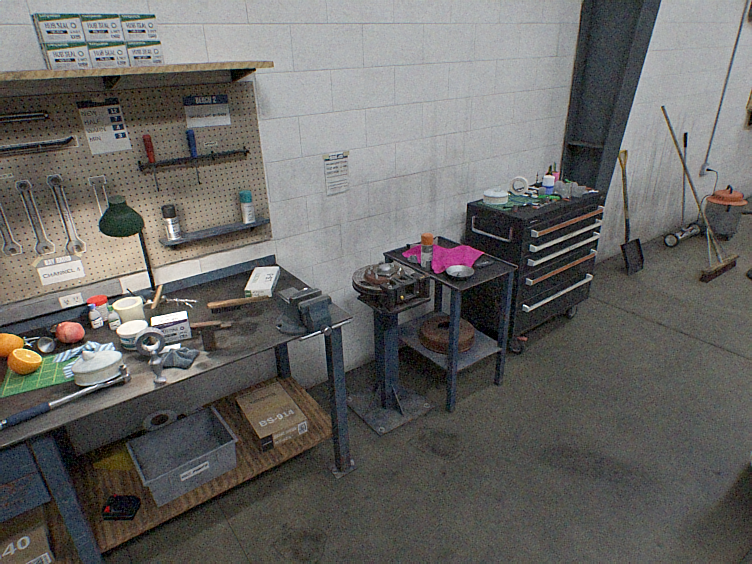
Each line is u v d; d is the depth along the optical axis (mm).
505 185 3582
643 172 4690
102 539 1940
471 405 2939
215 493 2140
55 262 2047
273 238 2625
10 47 1755
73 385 1721
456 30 2863
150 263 2275
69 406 1619
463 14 2854
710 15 4440
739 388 3012
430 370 3266
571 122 3717
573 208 3200
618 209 4651
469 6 2860
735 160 5875
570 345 3487
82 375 1663
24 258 1979
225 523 2253
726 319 3746
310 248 2783
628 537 2134
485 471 2484
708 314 3821
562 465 2505
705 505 2268
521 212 3028
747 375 3124
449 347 2708
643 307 3948
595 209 3379
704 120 5061
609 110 3529
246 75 2140
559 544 2113
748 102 5517
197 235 2266
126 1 1906
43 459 1600
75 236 2059
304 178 2612
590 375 3169
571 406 2906
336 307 2183
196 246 2375
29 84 1820
